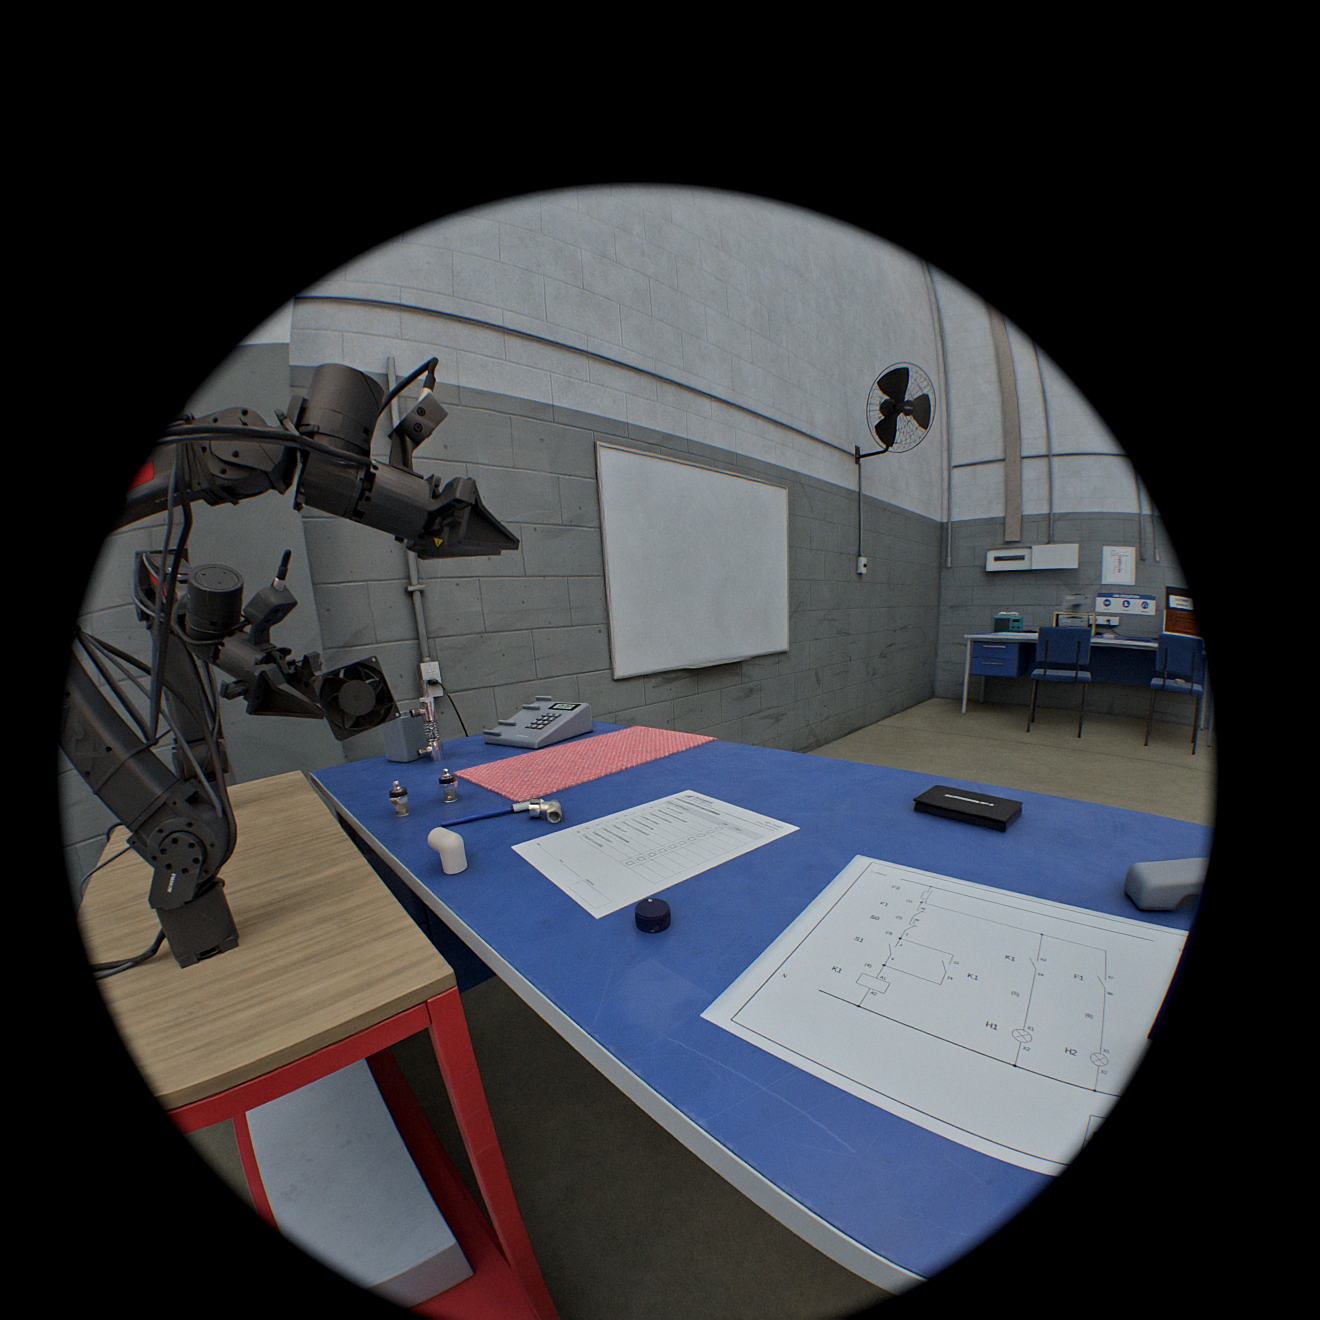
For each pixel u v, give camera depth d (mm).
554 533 1998
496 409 1738
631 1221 817
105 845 1172
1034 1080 253
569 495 2012
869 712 4329
